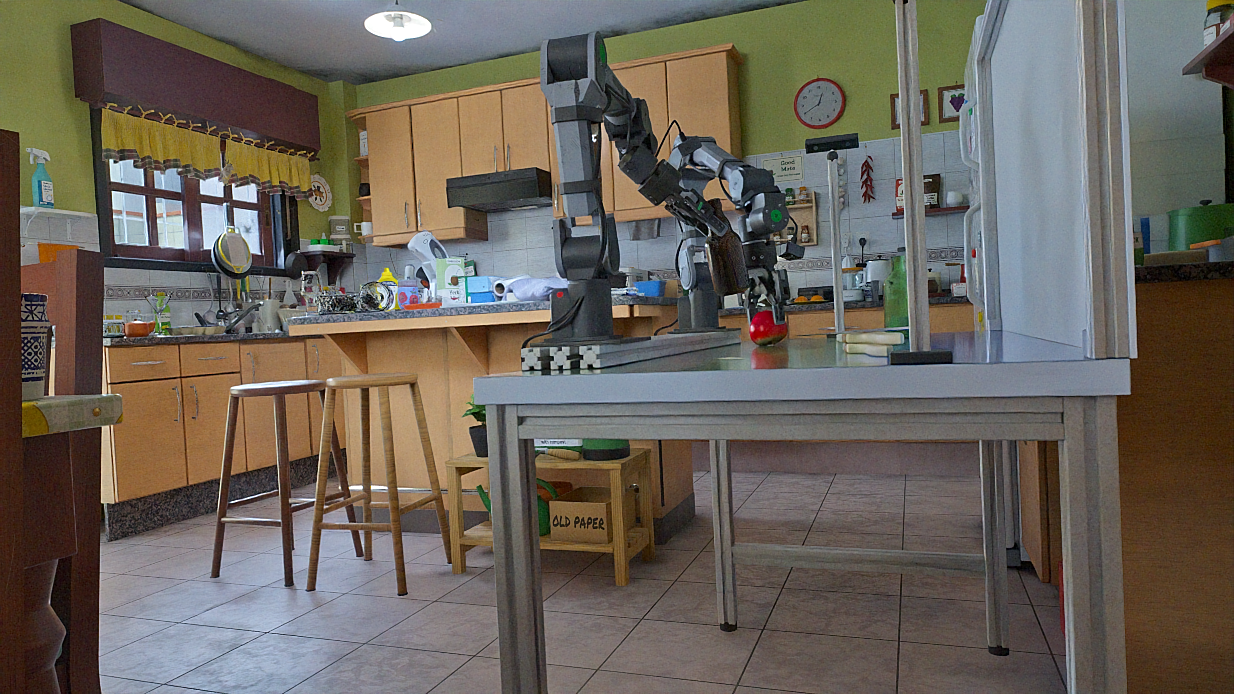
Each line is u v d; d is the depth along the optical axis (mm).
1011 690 1672
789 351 1276
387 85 5519
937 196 4239
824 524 3076
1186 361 1408
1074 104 941
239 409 3982
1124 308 743
